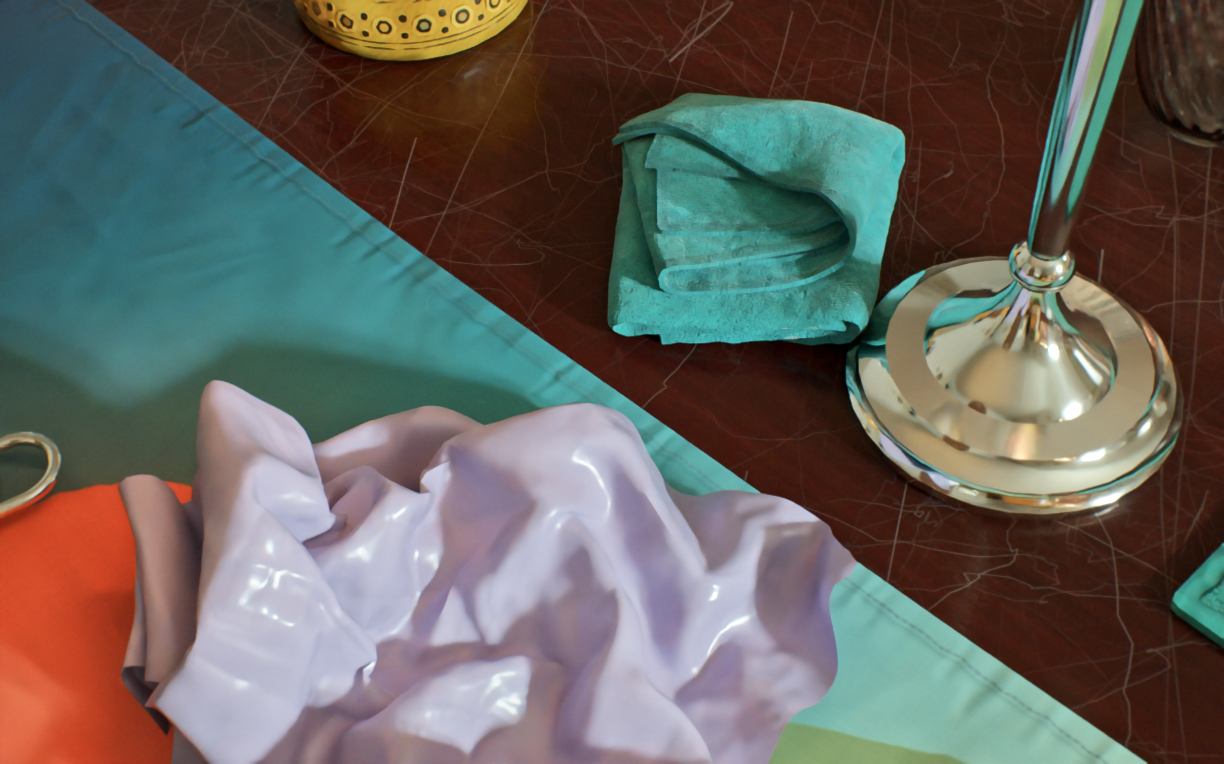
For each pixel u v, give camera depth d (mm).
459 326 614
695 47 720
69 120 698
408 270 634
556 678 501
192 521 520
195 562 497
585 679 484
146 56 726
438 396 591
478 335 610
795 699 493
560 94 701
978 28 723
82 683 518
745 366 597
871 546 544
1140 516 549
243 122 694
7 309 626
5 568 548
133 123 696
